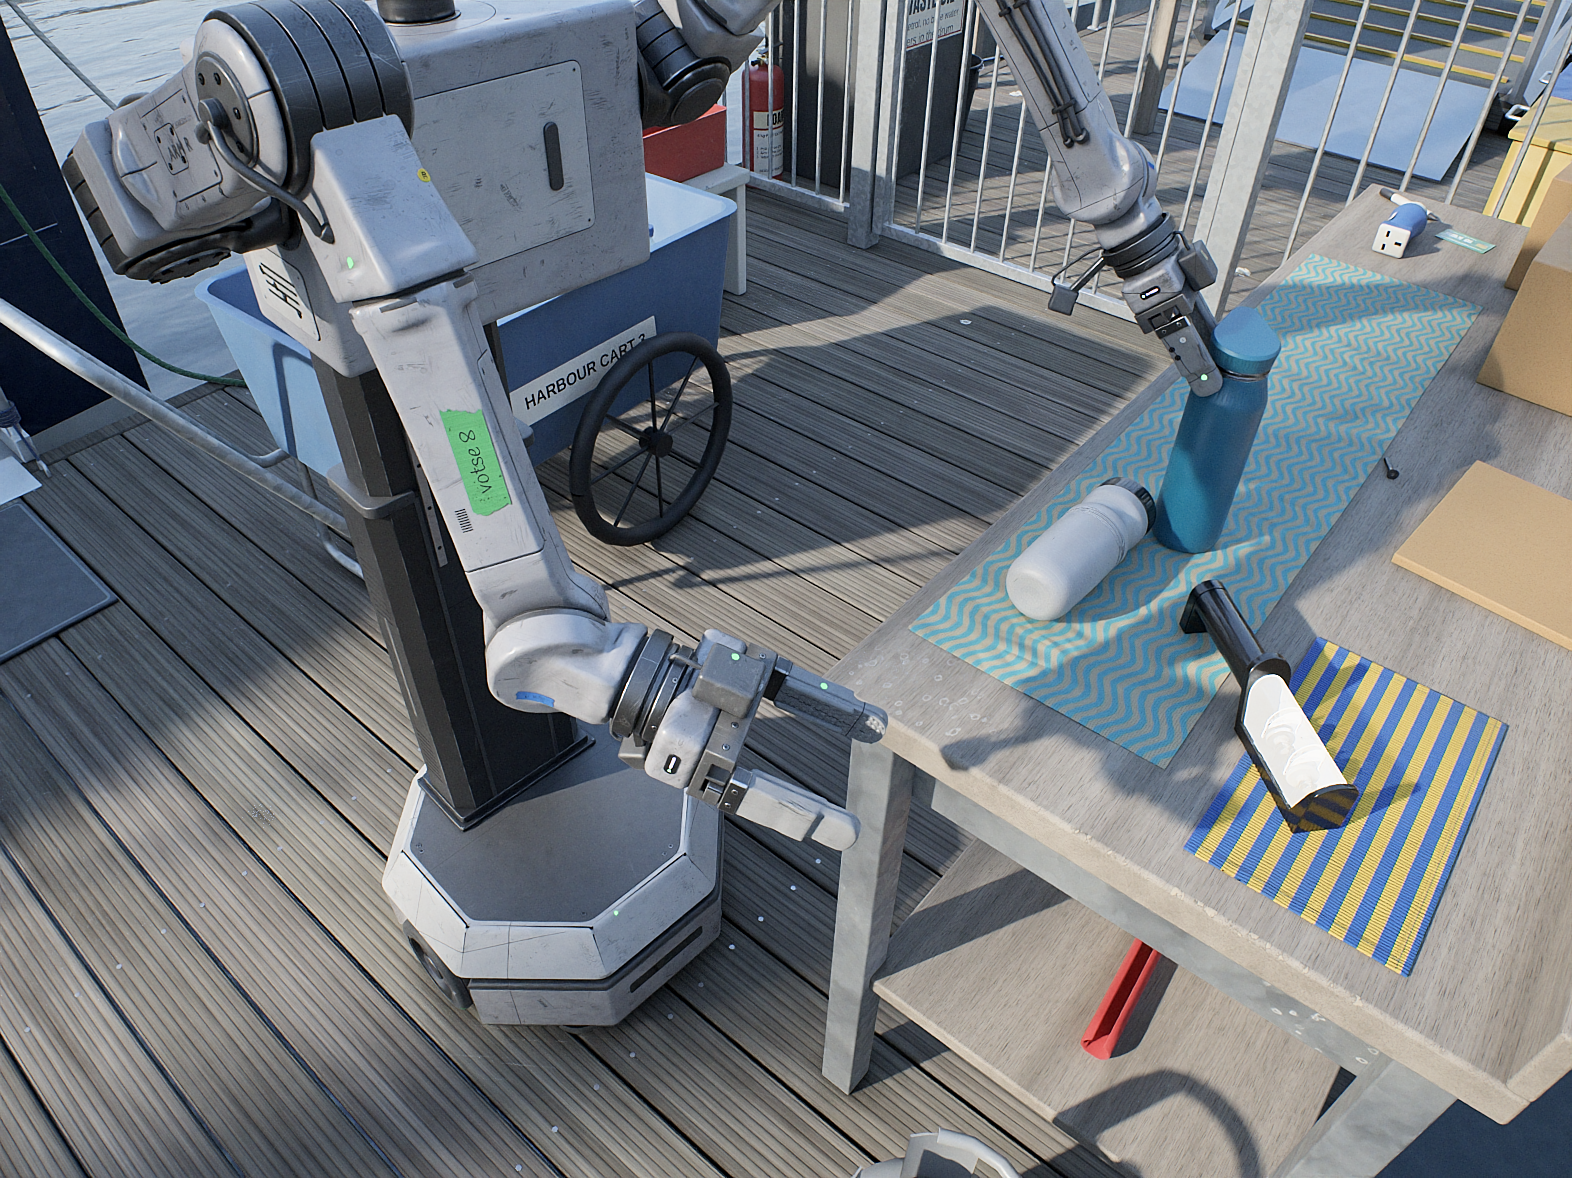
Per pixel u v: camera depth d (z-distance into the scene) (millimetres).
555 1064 1545
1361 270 1665
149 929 1691
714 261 2308
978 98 5027
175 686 2094
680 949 1565
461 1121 1480
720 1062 1553
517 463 602
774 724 2051
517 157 885
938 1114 1500
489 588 614
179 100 582
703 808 1630
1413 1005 740
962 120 4370
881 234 3635
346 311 842
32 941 1666
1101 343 3212
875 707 693
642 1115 1492
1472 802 873
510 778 1587
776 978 1656
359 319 546
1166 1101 1199
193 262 744
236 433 2777
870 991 1342
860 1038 1415
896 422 2858
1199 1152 1156
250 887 1756
